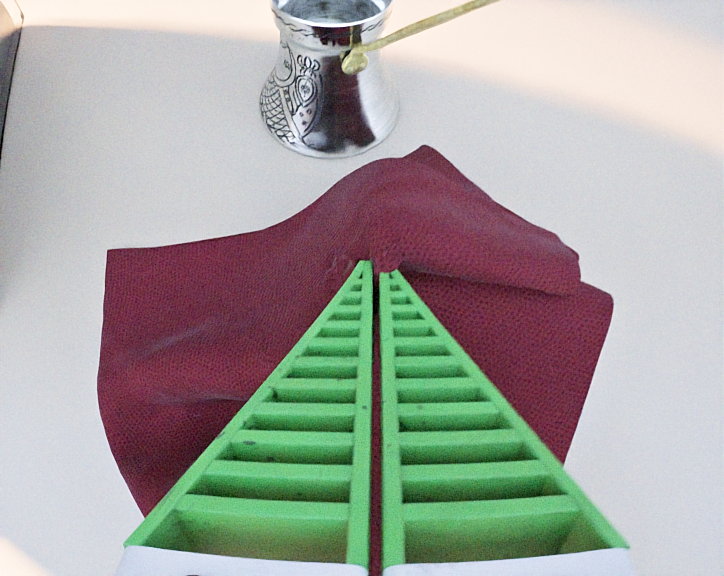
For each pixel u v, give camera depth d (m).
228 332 0.194
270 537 0.073
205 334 0.198
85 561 0.188
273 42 0.288
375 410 0.162
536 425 0.160
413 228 0.148
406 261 0.152
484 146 0.266
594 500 0.205
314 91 0.228
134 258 0.233
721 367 0.228
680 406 0.220
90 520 0.194
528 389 0.162
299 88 0.230
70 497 0.197
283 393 0.101
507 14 0.307
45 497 0.196
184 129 0.264
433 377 0.107
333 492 0.079
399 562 0.062
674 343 0.232
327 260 0.178
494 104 0.277
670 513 0.202
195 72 0.278
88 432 0.208
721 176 0.271
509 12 0.308
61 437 0.206
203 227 0.244
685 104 0.290
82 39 0.289
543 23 0.306
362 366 0.105
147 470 0.191
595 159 0.268
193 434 0.207
